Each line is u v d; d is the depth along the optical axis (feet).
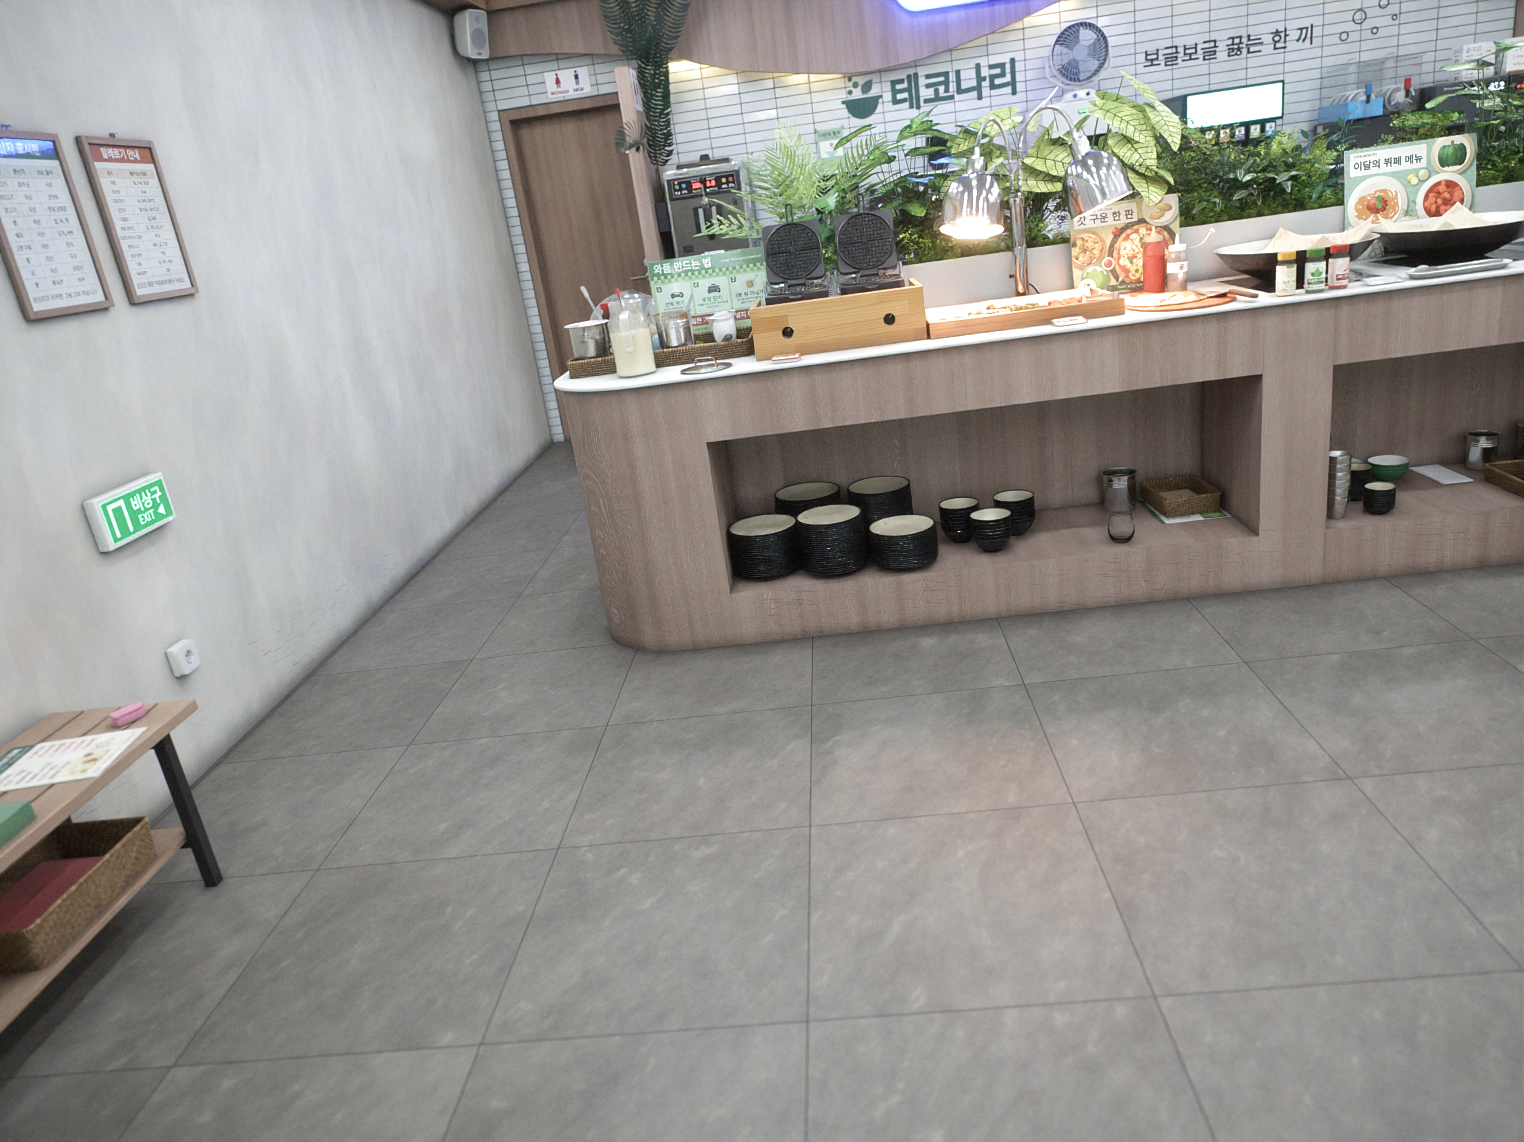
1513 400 11.671
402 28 17.291
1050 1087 5.365
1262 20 19.908
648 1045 6.012
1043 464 12.177
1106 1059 5.482
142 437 9.772
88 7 9.693
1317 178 11.488
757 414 10.415
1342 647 9.377
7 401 8.238
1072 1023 5.740
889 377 10.226
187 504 10.322
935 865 7.217
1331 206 11.629
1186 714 8.654
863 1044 5.801
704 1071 5.774
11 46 8.695
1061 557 10.797
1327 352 9.944
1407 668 8.870
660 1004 6.310
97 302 9.285
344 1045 6.347
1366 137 19.371
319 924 7.544
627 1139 5.418
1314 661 9.205
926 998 6.062
